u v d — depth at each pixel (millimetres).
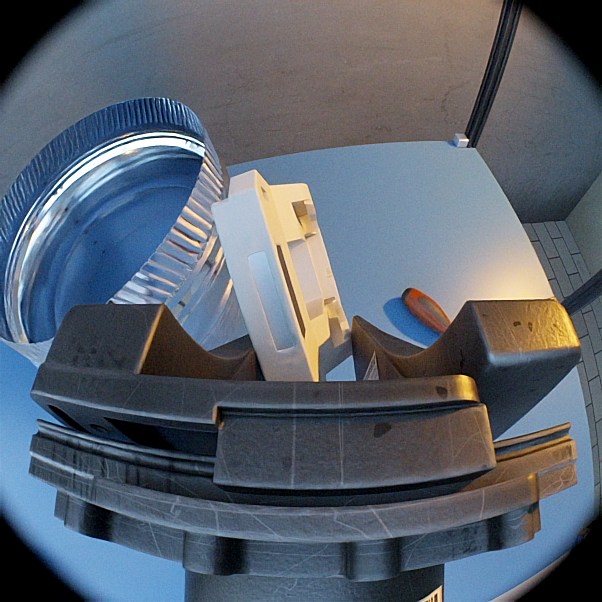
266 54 543
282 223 133
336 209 420
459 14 446
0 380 340
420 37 520
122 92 532
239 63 552
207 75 561
